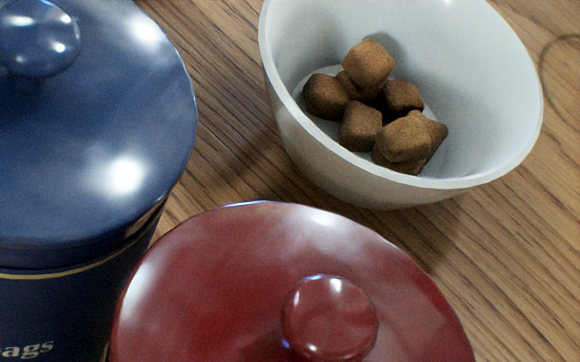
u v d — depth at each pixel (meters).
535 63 0.583
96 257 0.354
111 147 0.352
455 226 0.517
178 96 0.370
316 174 0.486
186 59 0.531
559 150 0.556
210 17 0.548
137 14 0.385
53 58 0.337
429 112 0.535
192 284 0.334
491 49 0.518
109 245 0.353
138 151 0.354
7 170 0.339
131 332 0.324
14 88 0.353
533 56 0.585
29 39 0.338
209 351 0.323
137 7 0.387
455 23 0.525
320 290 0.316
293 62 0.517
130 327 0.324
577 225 0.534
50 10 0.345
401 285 0.351
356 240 0.357
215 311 0.330
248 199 0.499
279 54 0.503
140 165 0.352
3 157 0.340
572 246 0.527
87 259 0.352
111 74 0.365
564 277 0.517
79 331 0.387
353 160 0.455
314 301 0.314
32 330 0.372
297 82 0.524
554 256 0.521
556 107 0.570
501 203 0.530
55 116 0.351
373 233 0.361
